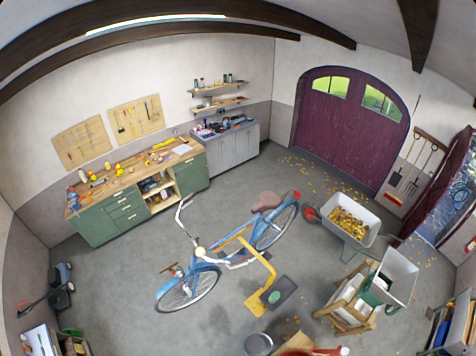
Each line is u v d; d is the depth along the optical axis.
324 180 3.488
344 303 1.182
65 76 1.299
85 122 1.838
